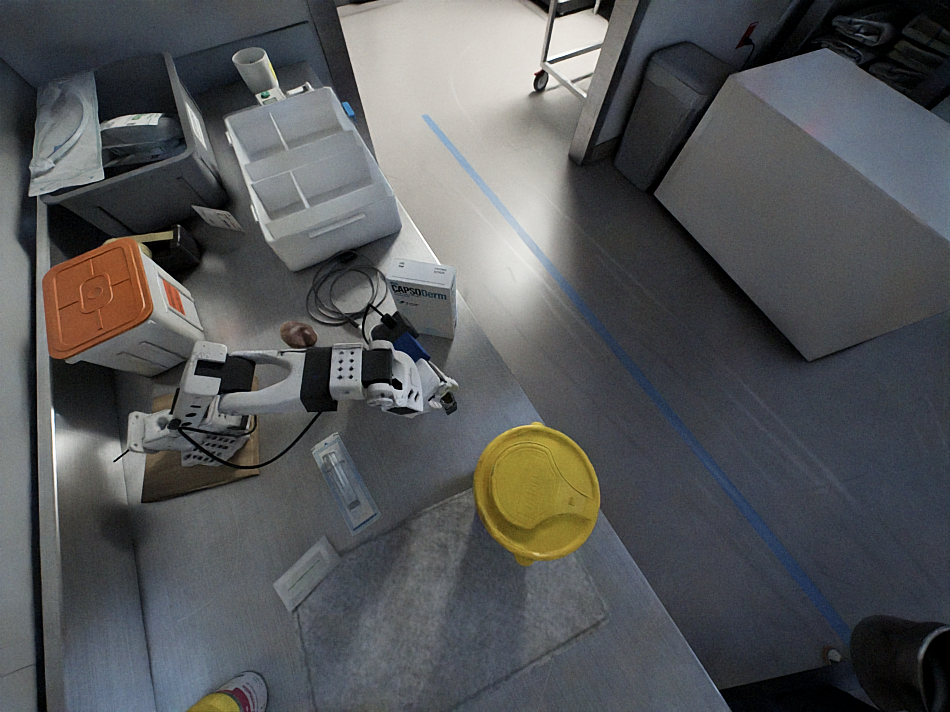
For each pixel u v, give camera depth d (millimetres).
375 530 428
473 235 1785
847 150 1090
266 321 558
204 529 430
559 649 375
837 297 1226
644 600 394
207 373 282
